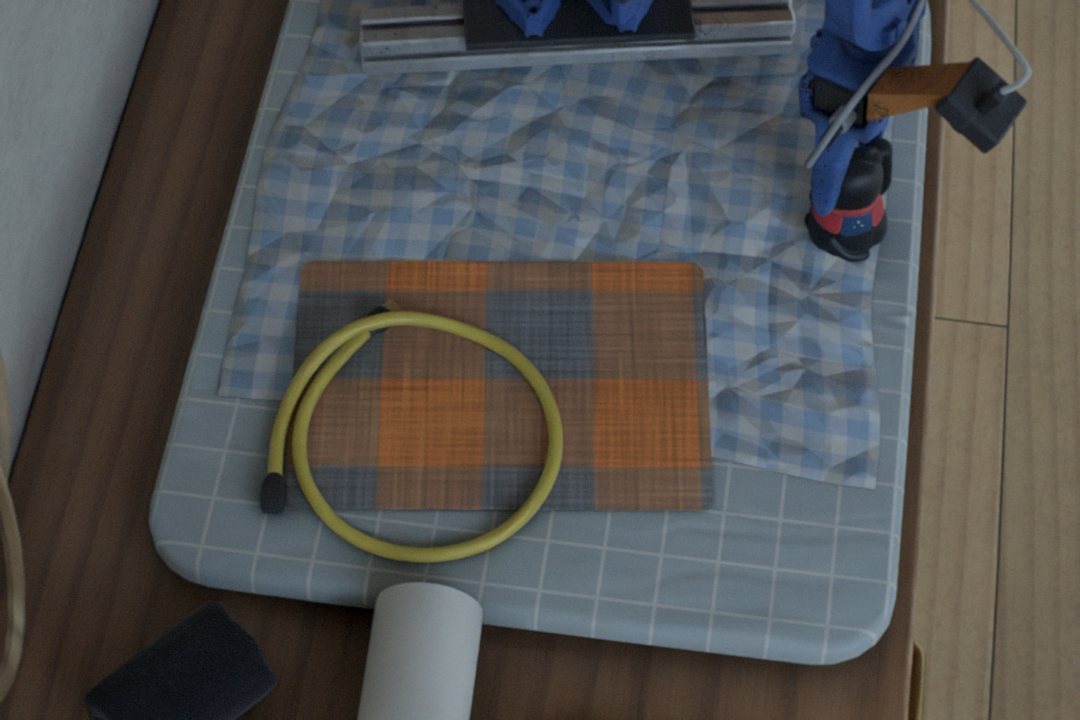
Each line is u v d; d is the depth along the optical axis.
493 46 1.364
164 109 1.425
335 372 1.271
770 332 1.293
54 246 1.319
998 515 2.128
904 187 1.351
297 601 1.238
